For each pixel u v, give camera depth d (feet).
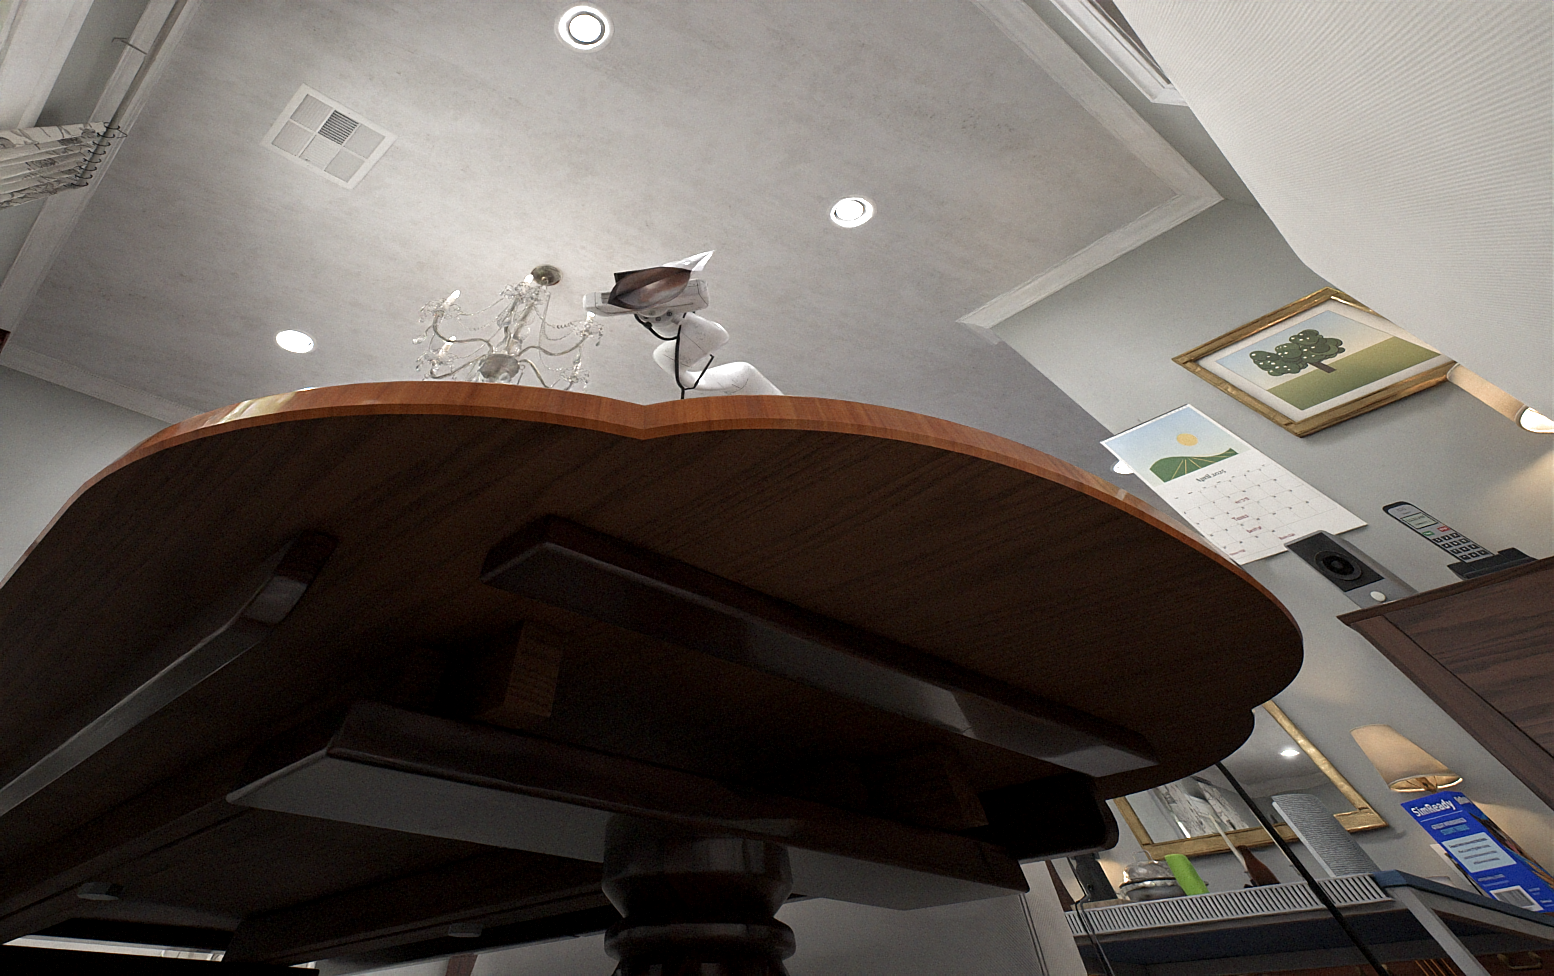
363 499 0.900
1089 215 6.698
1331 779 7.758
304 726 0.972
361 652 1.203
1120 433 5.259
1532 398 0.991
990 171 6.385
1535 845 6.556
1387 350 4.328
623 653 1.204
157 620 1.125
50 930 2.829
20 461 6.990
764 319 7.588
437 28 5.545
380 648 1.193
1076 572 1.020
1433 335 1.134
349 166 6.352
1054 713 1.284
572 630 1.146
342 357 7.982
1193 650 1.193
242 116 6.041
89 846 1.712
